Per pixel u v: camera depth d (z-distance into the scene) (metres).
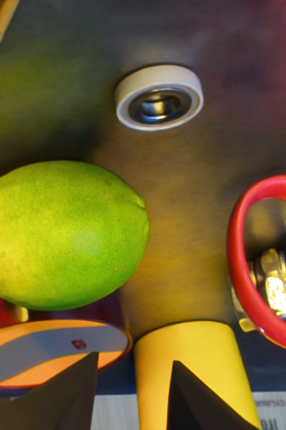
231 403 0.584
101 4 0.340
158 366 0.595
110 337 0.547
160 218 0.483
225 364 0.596
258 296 0.412
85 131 0.406
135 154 0.428
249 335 0.641
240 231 0.423
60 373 0.224
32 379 0.584
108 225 0.394
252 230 0.510
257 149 0.441
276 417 1.981
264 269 0.518
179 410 0.222
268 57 0.383
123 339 0.553
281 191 0.440
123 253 0.401
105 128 0.407
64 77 0.373
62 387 0.215
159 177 0.448
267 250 0.529
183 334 0.598
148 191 0.458
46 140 0.407
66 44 0.356
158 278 0.543
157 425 0.584
